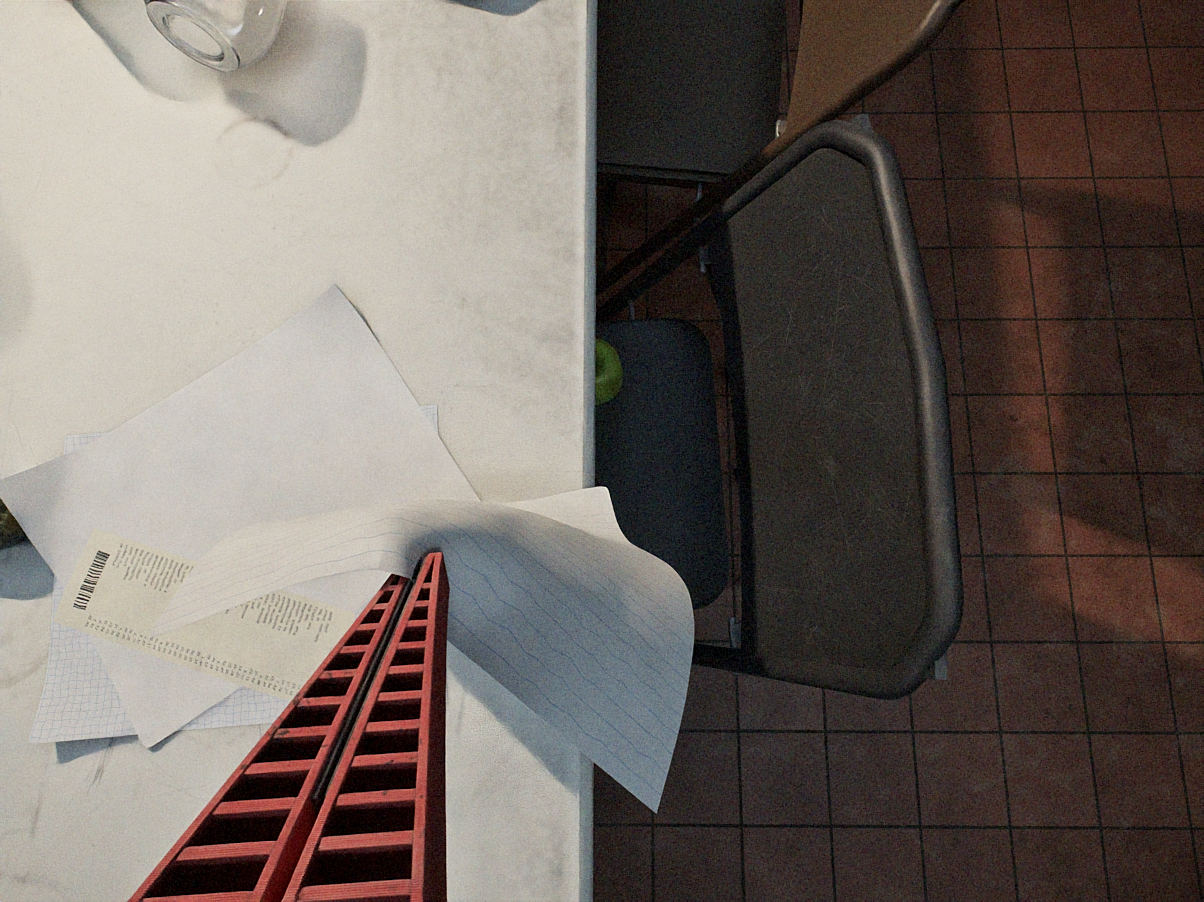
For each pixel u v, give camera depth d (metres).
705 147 0.828
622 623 0.264
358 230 0.513
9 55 0.547
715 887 1.091
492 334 0.496
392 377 0.489
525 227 0.512
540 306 0.499
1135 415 1.229
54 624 0.459
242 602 0.164
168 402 0.488
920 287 0.456
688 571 0.757
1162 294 1.272
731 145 0.828
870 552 0.485
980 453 1.220
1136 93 1.354
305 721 0.136
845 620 0.499
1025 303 1.273
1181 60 1.367
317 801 0.115
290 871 0.106
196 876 0.106
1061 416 1.231
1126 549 1.184
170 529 0.470
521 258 0.507
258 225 0.515
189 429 0.484
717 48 0.853
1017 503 1.202
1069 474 1.210
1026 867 1.090
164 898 0.098
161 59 0.544
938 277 1.285
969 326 1.266
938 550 0.425
